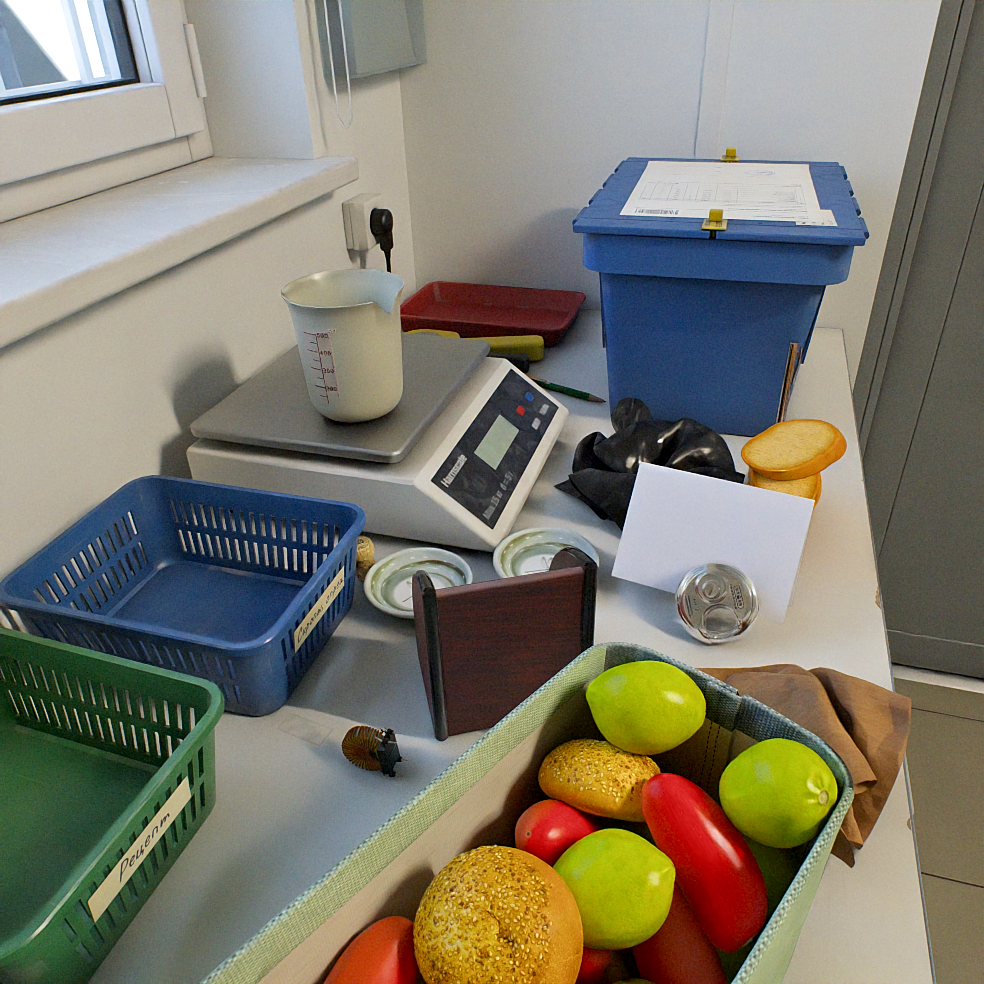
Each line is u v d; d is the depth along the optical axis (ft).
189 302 2.810
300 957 1.147
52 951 1.338
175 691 1.733
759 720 1.391
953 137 4.118
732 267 2.721
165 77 3.130
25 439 2.228
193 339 2.858
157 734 1.973
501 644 1.811
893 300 4.556
